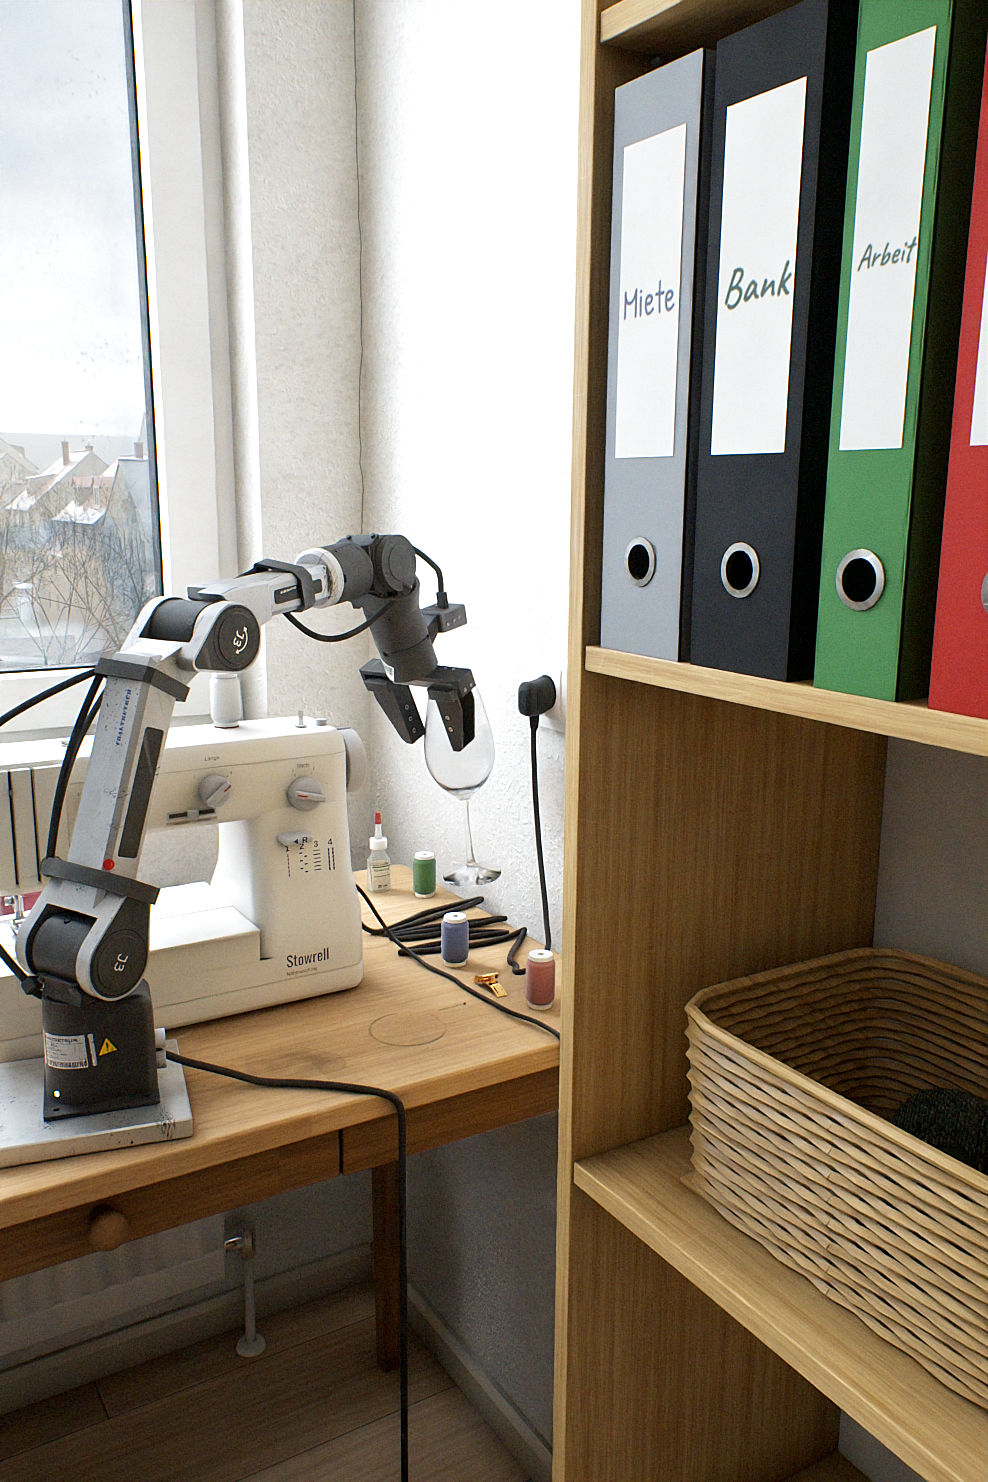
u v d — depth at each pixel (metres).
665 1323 0.918
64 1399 1.706
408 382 1.588
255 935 1.181
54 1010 0.971
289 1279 1.883
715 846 0.857
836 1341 0.665
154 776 1.001
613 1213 0.803
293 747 1.203
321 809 1.228
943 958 0.908
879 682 0.568
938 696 0.541
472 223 1.416
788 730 0.874
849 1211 0.673
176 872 1.682
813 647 0.625
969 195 0.528
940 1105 0.787
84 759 1.104
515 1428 1.595
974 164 0.526
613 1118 0.852
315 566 1.152
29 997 1.077
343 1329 1.845
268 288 1.604
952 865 0.893
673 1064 0.874
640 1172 0.826
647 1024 0.853
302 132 1.591
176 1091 1.014
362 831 1.824
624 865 0.816
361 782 1.278
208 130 1.625
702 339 0.659
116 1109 0.982
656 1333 0.915
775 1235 0.734
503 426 1.403
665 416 0.678
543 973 1.206
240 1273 1.852
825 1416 1.044
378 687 1.336
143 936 0.986
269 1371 1.758
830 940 0.939
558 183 1.266
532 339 1.335
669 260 0.662
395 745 1.732
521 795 1.452
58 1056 0.978
